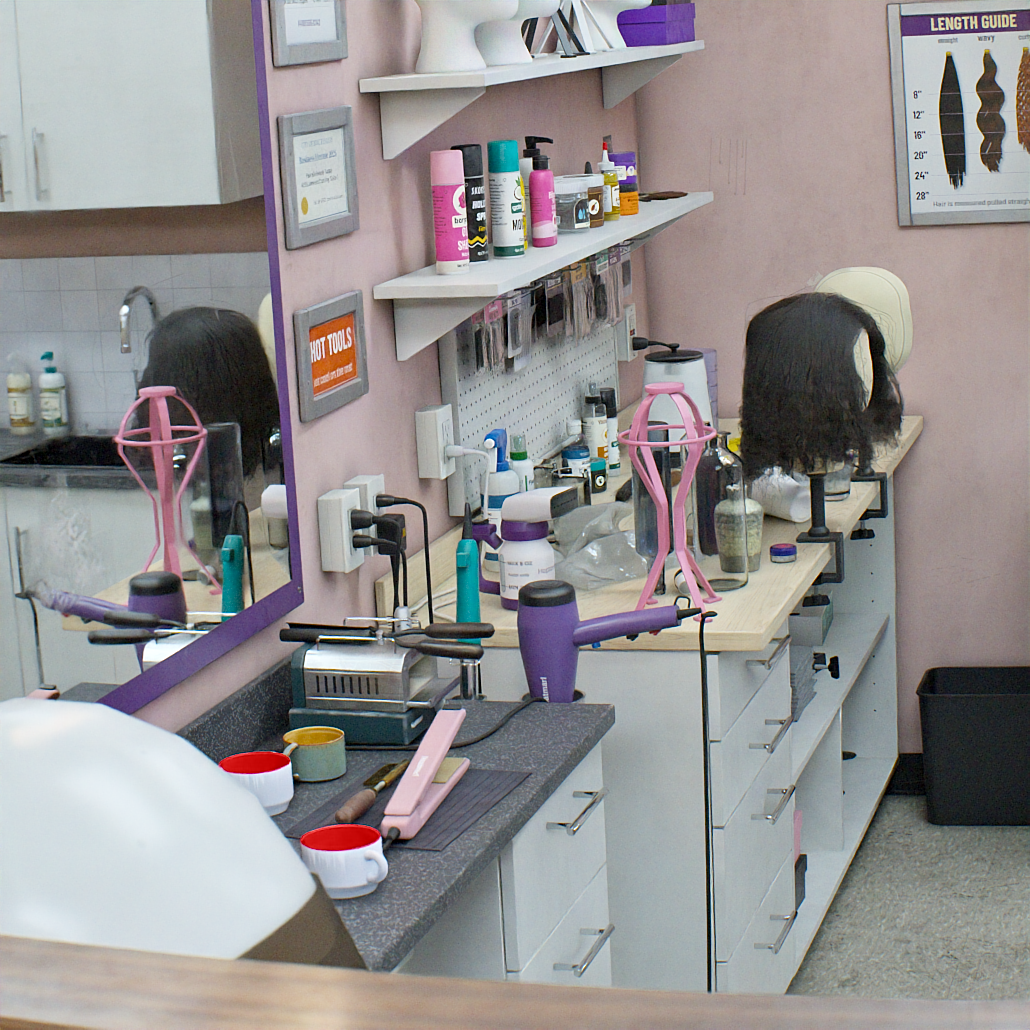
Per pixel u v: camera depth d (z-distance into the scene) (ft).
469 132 13.800
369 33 12.347
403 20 12.832
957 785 16.320
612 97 16.492
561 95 15.584
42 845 5.418
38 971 4.664
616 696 11.758
